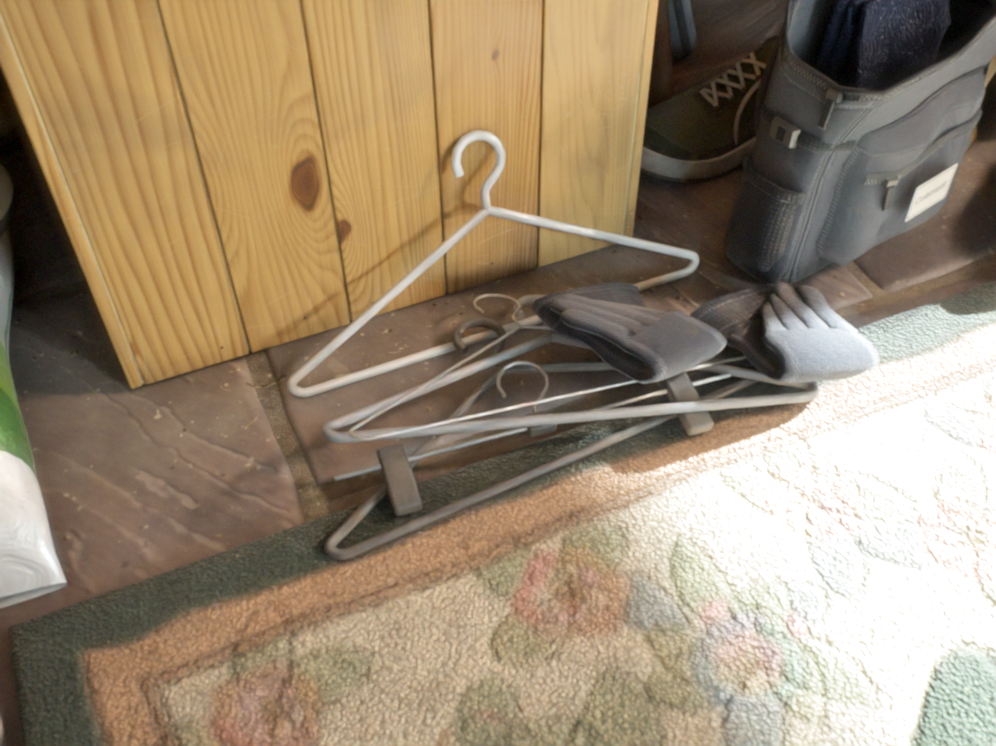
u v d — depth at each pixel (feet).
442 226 2.971
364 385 2.899
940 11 2.875
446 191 2.874
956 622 2.315
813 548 2.457
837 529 2.495
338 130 2.595
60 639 2.305
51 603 2.419
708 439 2.699
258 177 2.590
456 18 2.520
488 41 2.602
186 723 2.164
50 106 2.249
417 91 2.614
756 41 4.261
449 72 2.616
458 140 2.773
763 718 2.160
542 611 2.344
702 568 2.421
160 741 2.137
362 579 2.408
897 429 2.717
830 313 2.870
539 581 2.400
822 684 2.213
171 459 2.724
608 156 3.042
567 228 2.971
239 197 2.606
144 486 2.661
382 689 2.214
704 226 3.395
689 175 3.506
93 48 2.203
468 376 2.919
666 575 2.408
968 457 2.649
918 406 2.774
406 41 2.505
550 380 2.906
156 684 2.226
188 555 2.510
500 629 2.313
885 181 2.852
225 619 2.337
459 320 3.083
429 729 2.150
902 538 2.475
